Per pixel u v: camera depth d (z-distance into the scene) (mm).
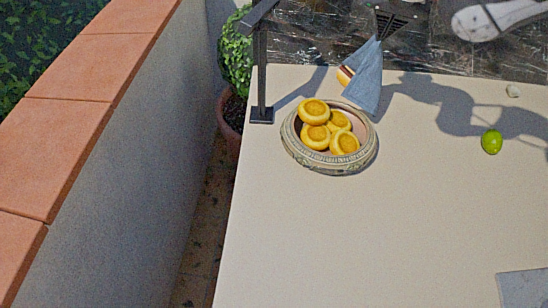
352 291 528
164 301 1308
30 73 1408
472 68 879
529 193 581
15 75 1408
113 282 853
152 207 1120
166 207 1265
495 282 470
